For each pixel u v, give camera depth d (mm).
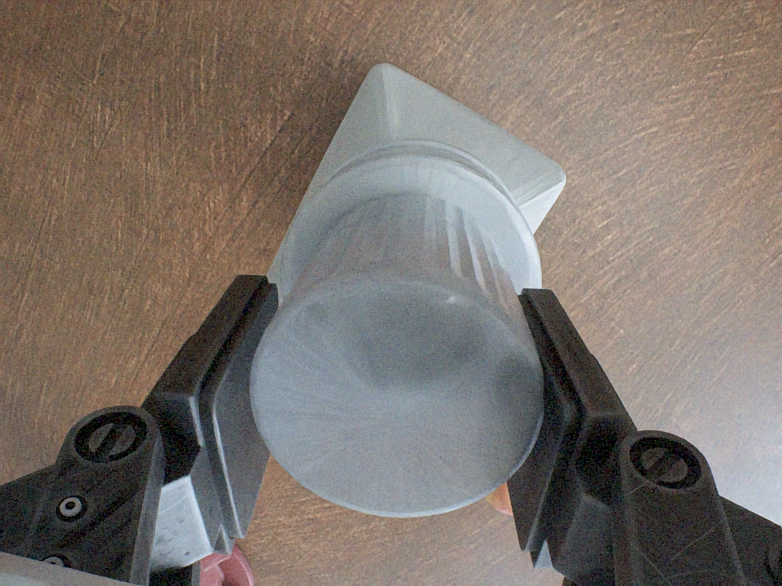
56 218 320
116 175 305
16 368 380
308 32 264
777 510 384
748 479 369
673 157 274
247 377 75
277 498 406
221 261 324
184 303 338
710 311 311
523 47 259
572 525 58
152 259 327
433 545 416
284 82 276
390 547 421
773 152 265
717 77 252
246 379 74
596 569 57
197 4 259
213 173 301
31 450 422
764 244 289
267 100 281
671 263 301
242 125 288
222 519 68
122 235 322
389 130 142
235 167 298
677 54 250
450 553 419
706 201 283
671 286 307
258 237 315
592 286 311
